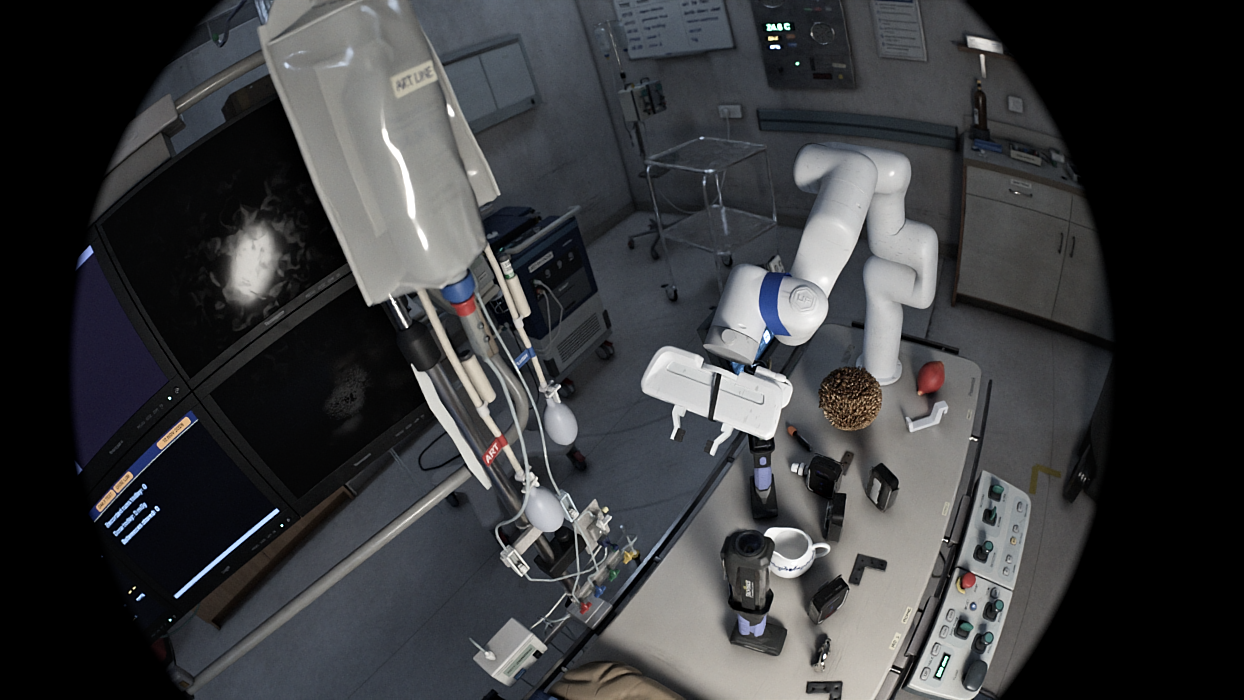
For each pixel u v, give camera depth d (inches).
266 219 27.94
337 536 88.89
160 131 20.61
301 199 29.17
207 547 30.67
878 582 28.96
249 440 31.69
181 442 27.67
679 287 124.73
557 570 30.02
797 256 29.04
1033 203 63.26
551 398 28.13
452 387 21.55
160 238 22.87
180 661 66.92
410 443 105.74
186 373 26.84
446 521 85.84
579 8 125.80
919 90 83.23
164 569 27.85
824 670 25.24
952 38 68.27
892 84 87.12
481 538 81.04
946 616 24.45
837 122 103.22
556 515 24.30
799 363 48.11
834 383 38.25
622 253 147.66
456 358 18.89
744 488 39.02
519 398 44.04
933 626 24.58
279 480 34.12
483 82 109.81
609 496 81.37
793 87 105.36
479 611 69.81
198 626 74.79
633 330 115.65
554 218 93.11
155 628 27.20
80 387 20.52
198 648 69.87
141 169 20.67
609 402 99.10
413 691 60.28
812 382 45.63
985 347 79.22
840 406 37.83
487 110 113.44
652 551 37.84
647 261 139.70
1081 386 61.99
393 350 37.96
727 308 26.53
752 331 26.04
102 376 21.88
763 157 125.41
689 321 112.56
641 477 82.66
